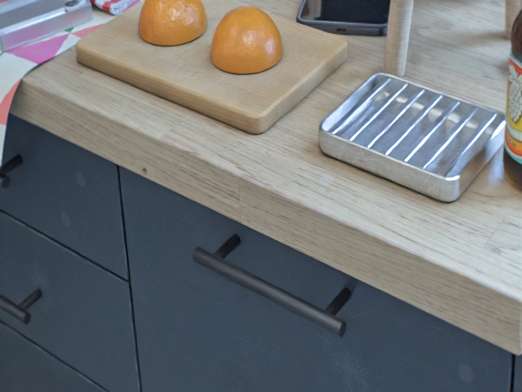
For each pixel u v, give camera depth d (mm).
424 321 848
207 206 911
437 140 889
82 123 987
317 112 943
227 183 884
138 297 1098
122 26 1063
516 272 751
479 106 894
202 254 937
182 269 1032
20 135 1135
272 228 867
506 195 827
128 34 1048
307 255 910
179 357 1088
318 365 951
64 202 1126
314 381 962
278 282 946
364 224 807
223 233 972
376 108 901
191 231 1002
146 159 943
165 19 1016
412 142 889
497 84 965
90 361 1205
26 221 1189
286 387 991
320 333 934
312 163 878
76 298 1177
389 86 949
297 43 1012
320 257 842
